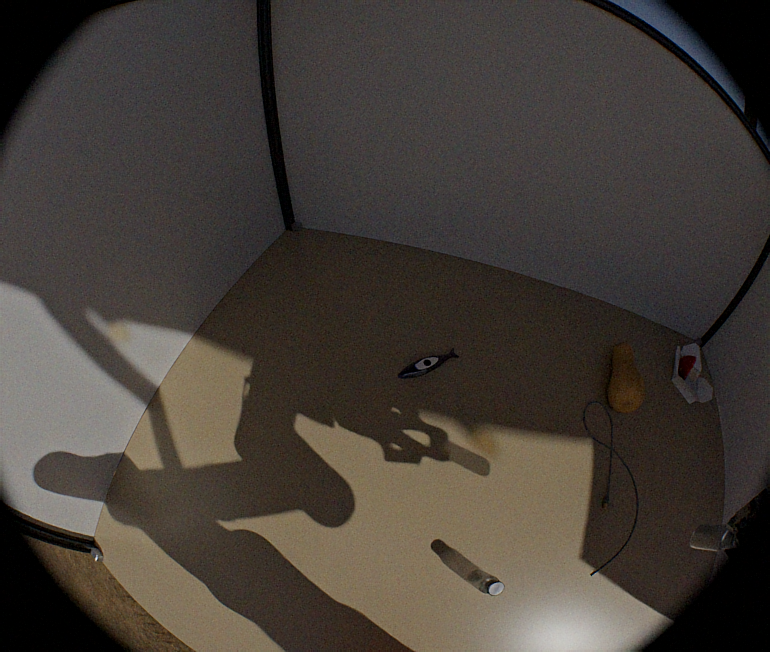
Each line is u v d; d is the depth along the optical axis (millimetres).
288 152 721
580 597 199
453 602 260
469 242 787
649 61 157
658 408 461
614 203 503
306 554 325
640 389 404
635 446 409
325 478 427
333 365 585
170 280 508
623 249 578
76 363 268
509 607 232
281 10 336
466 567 308
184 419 471
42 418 160
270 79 519
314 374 569
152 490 344
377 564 321
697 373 429
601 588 194
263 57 452
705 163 233
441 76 450
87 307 291
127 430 402
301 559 317
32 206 110
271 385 546
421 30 362
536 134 479
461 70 422
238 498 380
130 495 315
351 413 514
